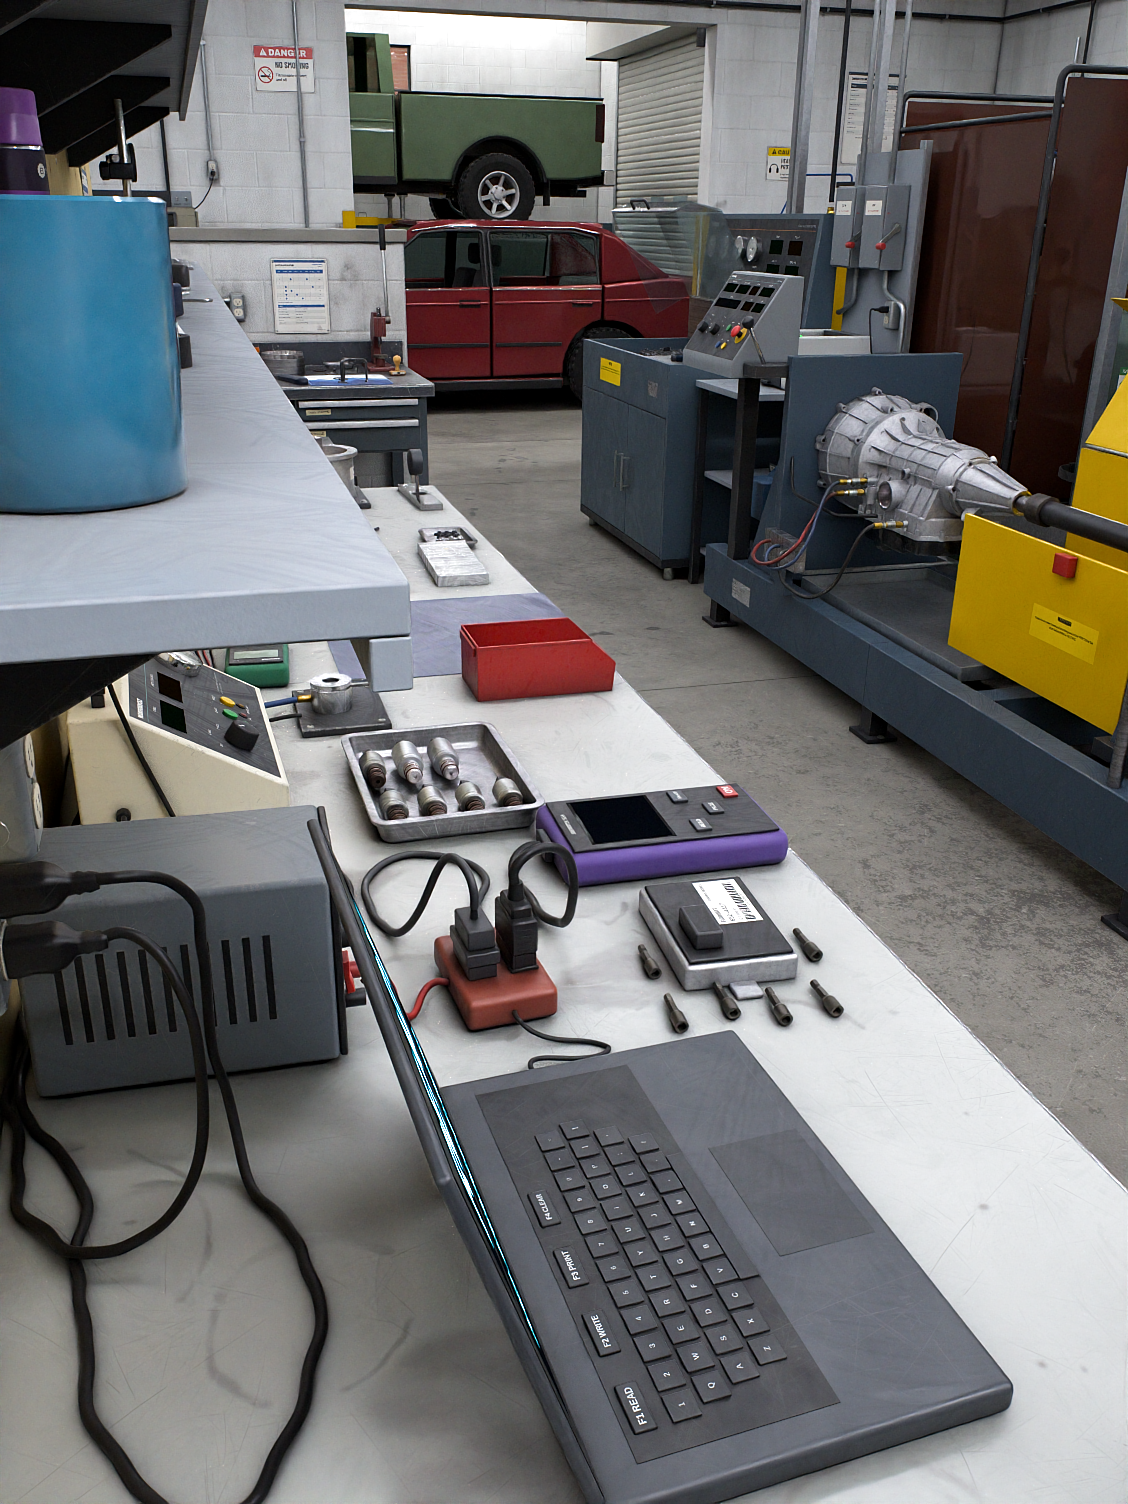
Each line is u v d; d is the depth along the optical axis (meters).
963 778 3.642
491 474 7.883
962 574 3.596
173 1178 0.839
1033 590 3.295
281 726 1.583
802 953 1.105
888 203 4.755
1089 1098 2.313
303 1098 0.916
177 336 0.434
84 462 0.410
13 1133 0.871
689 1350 0.686
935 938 2.825
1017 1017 2.547
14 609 0.321
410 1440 0.661
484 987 0.997
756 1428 0.645
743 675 4.447
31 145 0.826
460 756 1.491
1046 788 3.065
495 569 2.302
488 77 16.249
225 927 0.884
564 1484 0.639
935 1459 0.654
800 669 4.513
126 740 1.207
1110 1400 0.688
